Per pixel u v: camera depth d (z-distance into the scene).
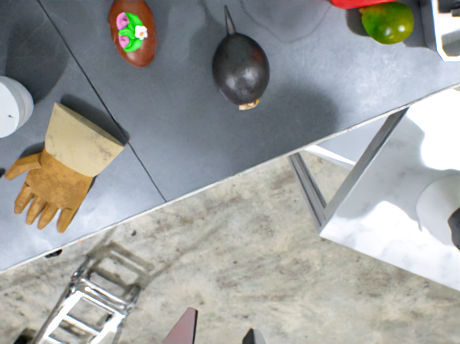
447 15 0.426
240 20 0.444
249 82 0.403
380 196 0.704
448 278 0.798
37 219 0.613
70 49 0.471
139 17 0.415
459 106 0.609
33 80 0.493
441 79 0.467
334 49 0.455
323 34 0.447
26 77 0.492
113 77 0.486
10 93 0.427
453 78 0.465
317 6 0.432
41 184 0.544
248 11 0.438
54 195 0.552
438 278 0.800
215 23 0.447
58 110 0.494
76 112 0.514
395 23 0.385
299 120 0.504
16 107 0.435
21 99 0.445
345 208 0.722
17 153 0.551
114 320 1.803
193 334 0.148
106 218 0.605
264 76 0.410
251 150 0.530
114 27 0.420
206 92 0.490
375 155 0.663
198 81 0.483
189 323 0.151
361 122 0.502
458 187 0.643
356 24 0.439
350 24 0.440
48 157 0.525
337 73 0.469
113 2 0.419
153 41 0.439
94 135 0.505
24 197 0.561
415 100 0.483
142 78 0.485
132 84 0.490
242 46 0.393
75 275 1.850
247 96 0.420
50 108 0.512
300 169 1.034
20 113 0.442
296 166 1.079
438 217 0.650
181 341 0.139
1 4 0.447
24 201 0.565
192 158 0.541
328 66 0.466
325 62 0.463
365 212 0.724
